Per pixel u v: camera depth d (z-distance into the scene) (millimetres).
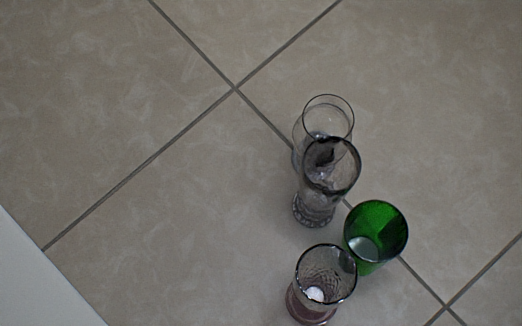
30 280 756
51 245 1696
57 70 1777
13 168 1725
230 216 1724
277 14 1830
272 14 1829
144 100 1771
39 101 1760
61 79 1773
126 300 1676
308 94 1792
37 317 749
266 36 1817
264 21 1824
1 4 1804
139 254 1698
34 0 1810
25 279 756
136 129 1756
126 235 1705
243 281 1696
